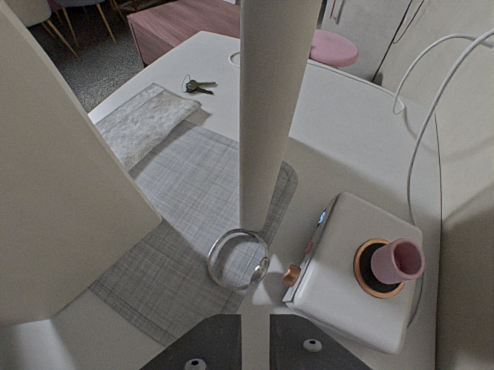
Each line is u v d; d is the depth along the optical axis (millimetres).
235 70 388
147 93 340
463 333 159
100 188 137
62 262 141
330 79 393
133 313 177
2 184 85
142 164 266
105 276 192
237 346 64
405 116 354
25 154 86
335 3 1070
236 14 902
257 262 212
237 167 271
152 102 318
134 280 194
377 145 310
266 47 67
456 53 359
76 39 1993
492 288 153
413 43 675
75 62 1733
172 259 208
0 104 70
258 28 62
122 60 1739
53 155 98
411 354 170
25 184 93
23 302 132
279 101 86
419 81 511
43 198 105
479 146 229
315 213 248
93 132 110
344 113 342
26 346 157
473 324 155
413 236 182
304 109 340
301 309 154
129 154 258
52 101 84
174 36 761
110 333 168
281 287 204
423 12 675
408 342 175
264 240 225
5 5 61
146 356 162
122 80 1573
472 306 162
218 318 81
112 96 340
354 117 339
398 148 310
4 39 62
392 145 313
